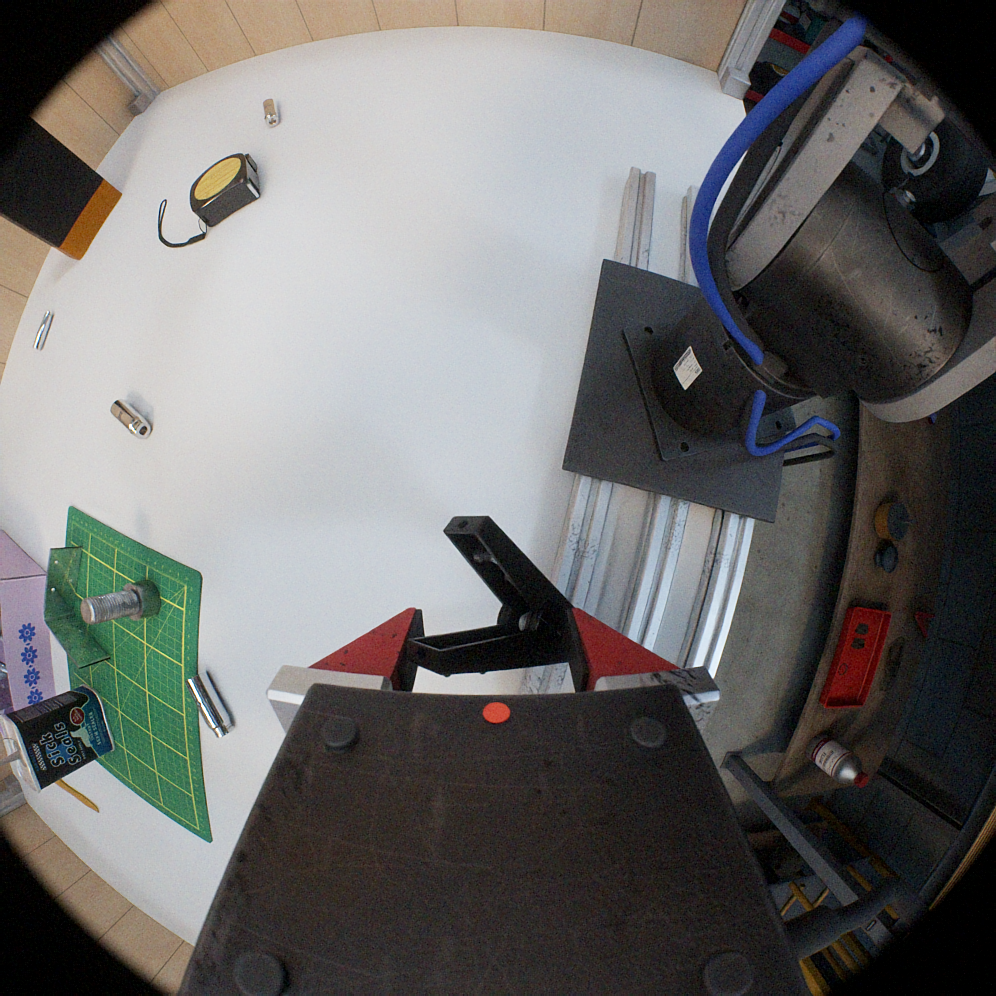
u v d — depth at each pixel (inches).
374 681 3.20
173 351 9.58
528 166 9.47
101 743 8.25
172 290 9.73
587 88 9.64
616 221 9.28
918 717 29.23
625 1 7.49
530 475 9.02
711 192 2.52
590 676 3.68
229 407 9.38
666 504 8.09
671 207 9.27
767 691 39.67
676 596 8.77
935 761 23.15
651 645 7.95
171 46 7.91
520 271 9.28
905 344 2.52
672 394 7.06
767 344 4.35
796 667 39.65
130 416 8.83
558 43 9.88
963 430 31.43
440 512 9.05
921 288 2.11
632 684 3.17
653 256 9.20
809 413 41.20
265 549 9.15
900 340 2.54
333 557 9.08
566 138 9.50
